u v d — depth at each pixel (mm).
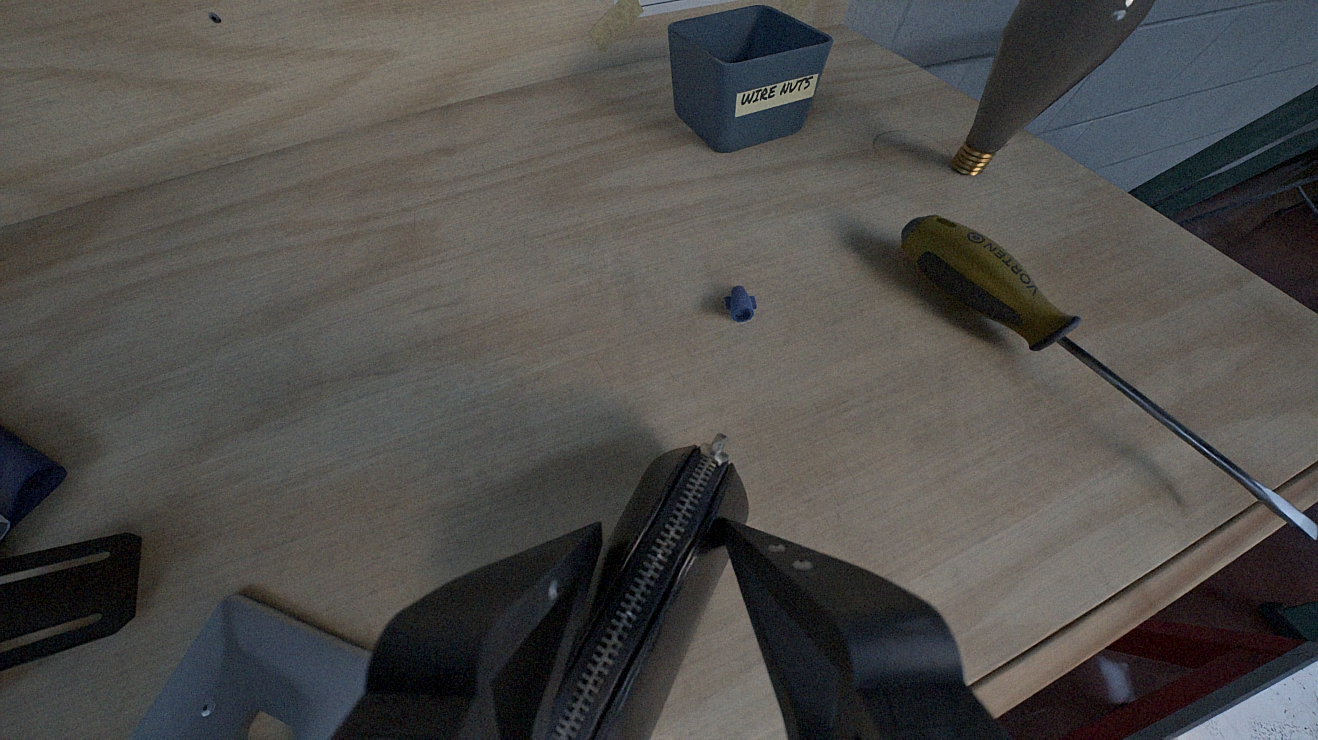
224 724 125
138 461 184
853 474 168
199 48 273
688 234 251
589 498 168
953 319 208
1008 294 182
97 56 255
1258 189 1583
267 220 286
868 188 270
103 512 171
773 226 252
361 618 146
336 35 297
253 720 129
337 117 344
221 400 201
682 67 279
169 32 260
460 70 351
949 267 196
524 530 162
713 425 183
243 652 137
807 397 188
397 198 290
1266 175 1634
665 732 125
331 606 148
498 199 281
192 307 241
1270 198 1549
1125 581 140
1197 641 284
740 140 287
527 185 288
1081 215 249
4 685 136
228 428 192
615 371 200
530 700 78
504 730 74
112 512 171
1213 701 224
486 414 191
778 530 158
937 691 53
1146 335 197
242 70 292
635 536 117
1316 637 734
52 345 230
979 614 138
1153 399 178
